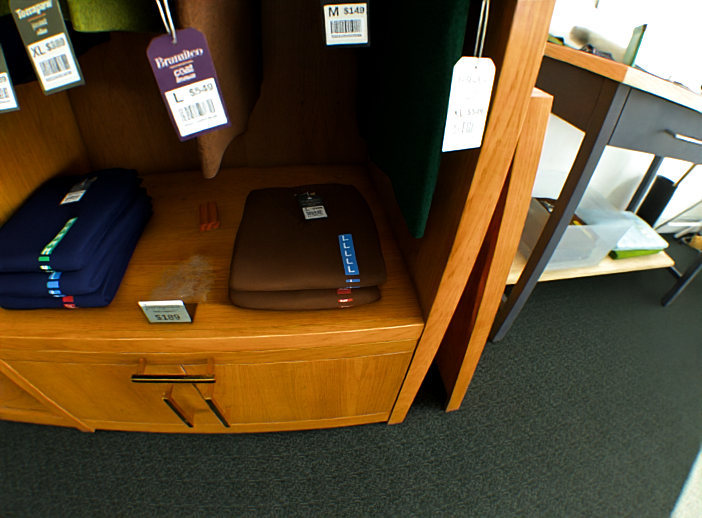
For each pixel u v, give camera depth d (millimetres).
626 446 757
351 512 649
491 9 266
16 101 244
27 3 150
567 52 557
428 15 301
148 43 620
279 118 821
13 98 241
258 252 531
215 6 280
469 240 409
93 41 499
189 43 204
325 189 707
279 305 502
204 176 336
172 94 224
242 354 506
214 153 329
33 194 555
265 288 487
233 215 713
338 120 852
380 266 530
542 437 800
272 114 810
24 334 411
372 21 545
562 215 703
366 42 294
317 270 509
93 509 548
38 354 441
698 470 665
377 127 567
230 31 344
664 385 914
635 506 619
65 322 445
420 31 328
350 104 826
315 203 653
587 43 845
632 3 840
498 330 1008
